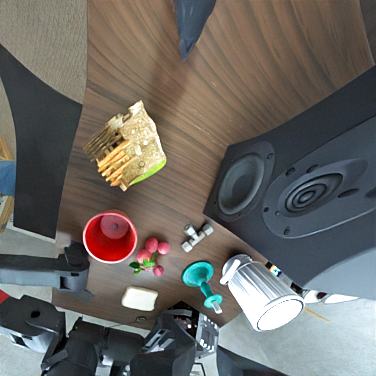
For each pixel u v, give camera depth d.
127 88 0.176
